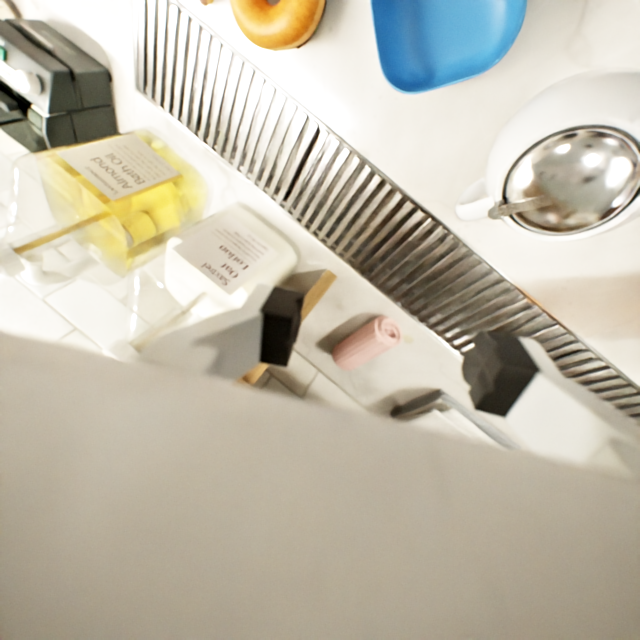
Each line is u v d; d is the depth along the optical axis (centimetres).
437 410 48.9
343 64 29.5
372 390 59.6
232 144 41.2
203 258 37.0
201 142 43.6
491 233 32.1
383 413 62.6
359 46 28.0
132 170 39.2
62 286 51.0
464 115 27.3
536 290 33.3
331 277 45.4
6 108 39.6
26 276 38.3
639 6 19.7
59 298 49.8
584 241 28.6
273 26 26.6
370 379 57.8
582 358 35.4
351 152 34.8
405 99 28.7
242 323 7.2
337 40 28.5
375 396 60.4
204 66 36.6
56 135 42.6
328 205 39.7
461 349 44.0
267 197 43.8
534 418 7.4
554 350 36.7
